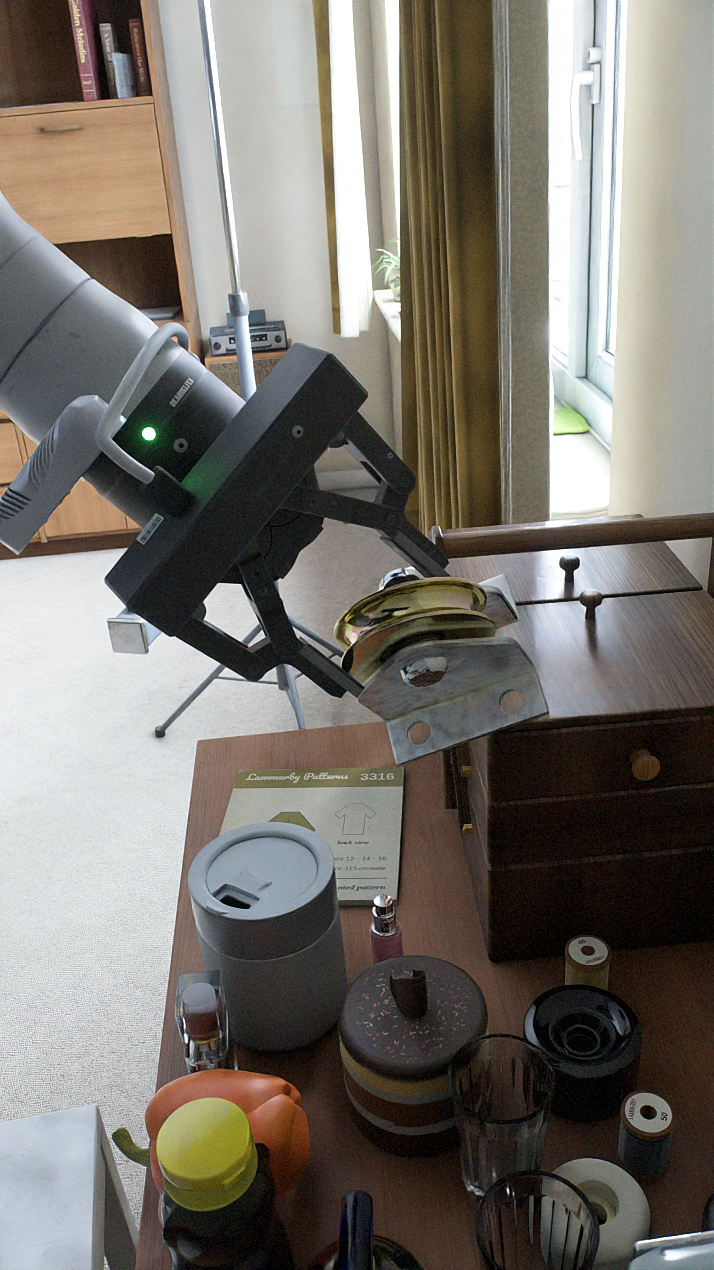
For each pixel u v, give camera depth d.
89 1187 0.686
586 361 1.702
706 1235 0.261
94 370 0.407
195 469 0.394
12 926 1.833
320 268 3.501
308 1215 0.530
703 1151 0.547
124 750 2.339
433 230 0.946
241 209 3.391
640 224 0.938
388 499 0.479
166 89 3.098
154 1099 0.525
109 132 2.920
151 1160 0.506
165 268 3.437
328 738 0.947
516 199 0.900
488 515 0.987
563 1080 0.555
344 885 0.755
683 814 0.633
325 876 0.595
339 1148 0.565
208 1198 0.404
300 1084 0.606
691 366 0.852
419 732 0.946
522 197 0.900
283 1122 0.510
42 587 3.227
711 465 0.831
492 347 0.912
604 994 0.597
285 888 0.594
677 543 0.929
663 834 0.640
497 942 0.674
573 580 0.762
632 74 0.913
